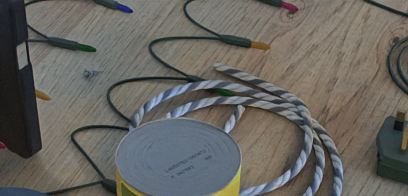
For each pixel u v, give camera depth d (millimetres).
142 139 634
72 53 871
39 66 857
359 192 743
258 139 788
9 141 768
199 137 637
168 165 615
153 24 904
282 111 805
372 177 755
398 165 735
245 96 828
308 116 788
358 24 906
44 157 770
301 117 802
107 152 775
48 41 877
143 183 602
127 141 632
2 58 714
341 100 824
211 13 918
